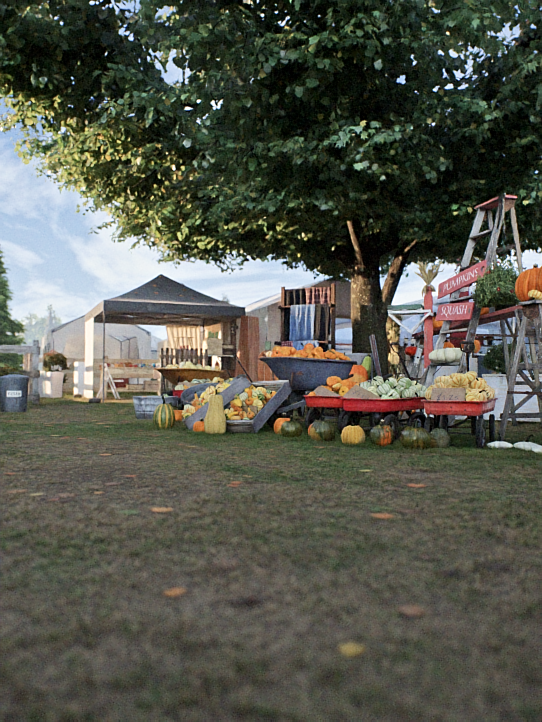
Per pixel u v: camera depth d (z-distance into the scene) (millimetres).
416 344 8254
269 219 8916
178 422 6722
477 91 7534
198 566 1573
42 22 8138
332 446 4409
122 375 18101
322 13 6203
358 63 6218
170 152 9381
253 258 12833
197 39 6136
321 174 7684
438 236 9216
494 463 3521
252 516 2163
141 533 1925
